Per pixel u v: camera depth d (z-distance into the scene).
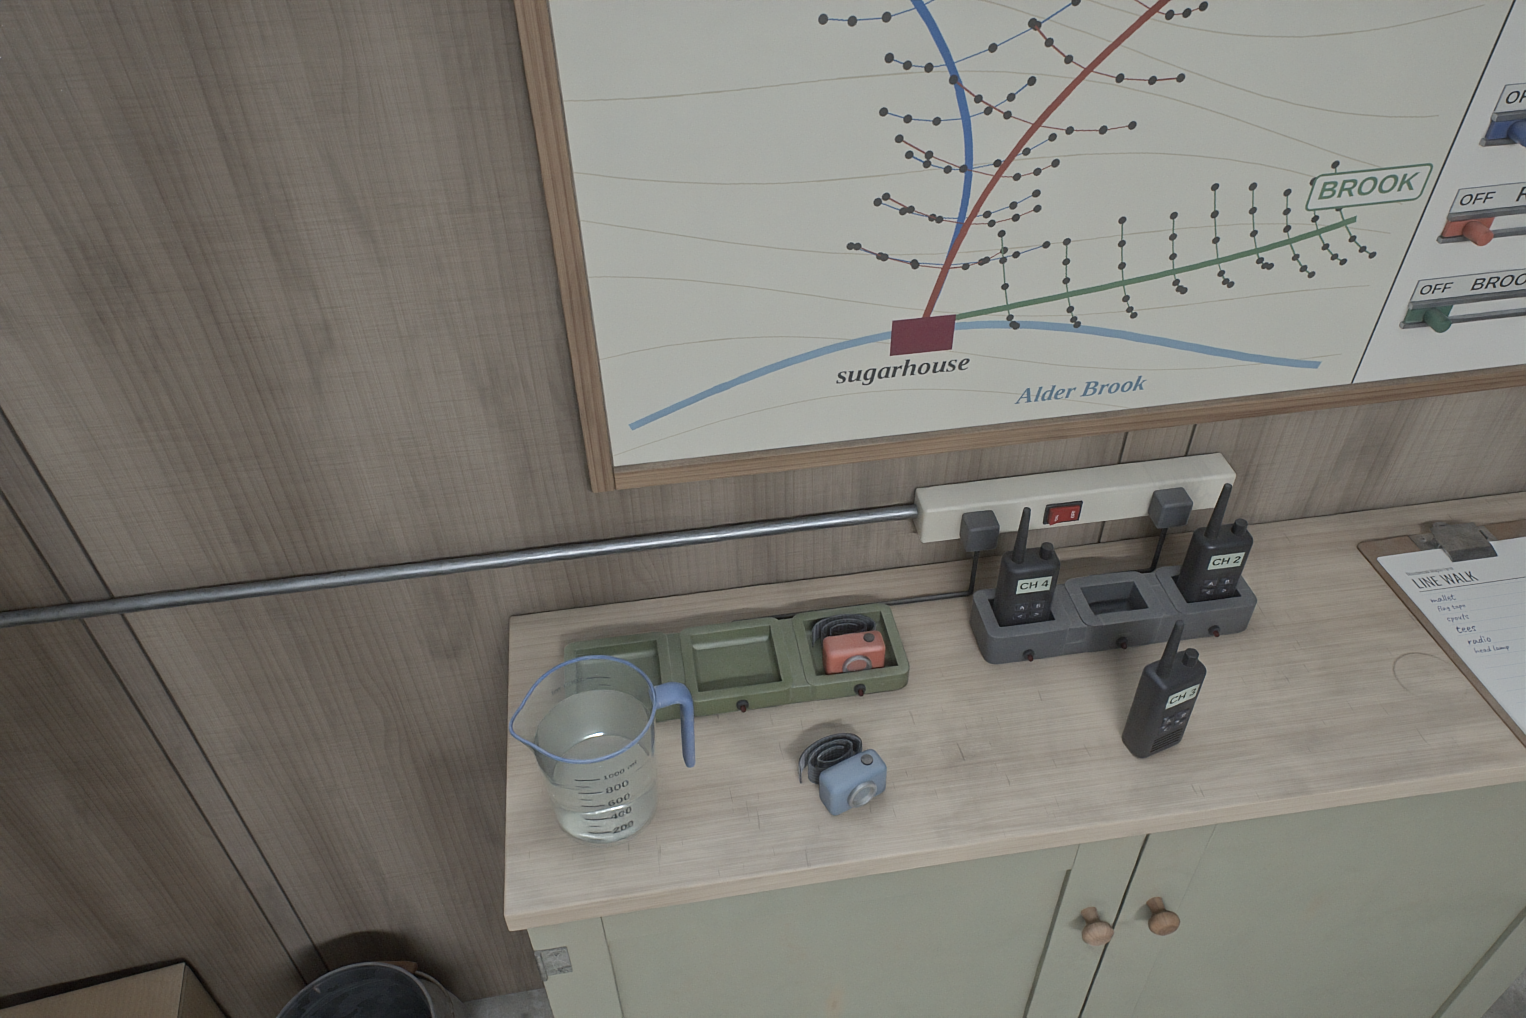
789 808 1.096
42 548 1.132
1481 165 1.082
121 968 1.644
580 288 1.005
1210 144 1.020
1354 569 1.327
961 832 1.074
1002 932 1.244
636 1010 1.230
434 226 0.971
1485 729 1.156
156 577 1.178
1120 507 1.271
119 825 1.433
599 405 1.092
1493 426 1.344
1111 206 1.046
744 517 1.252
